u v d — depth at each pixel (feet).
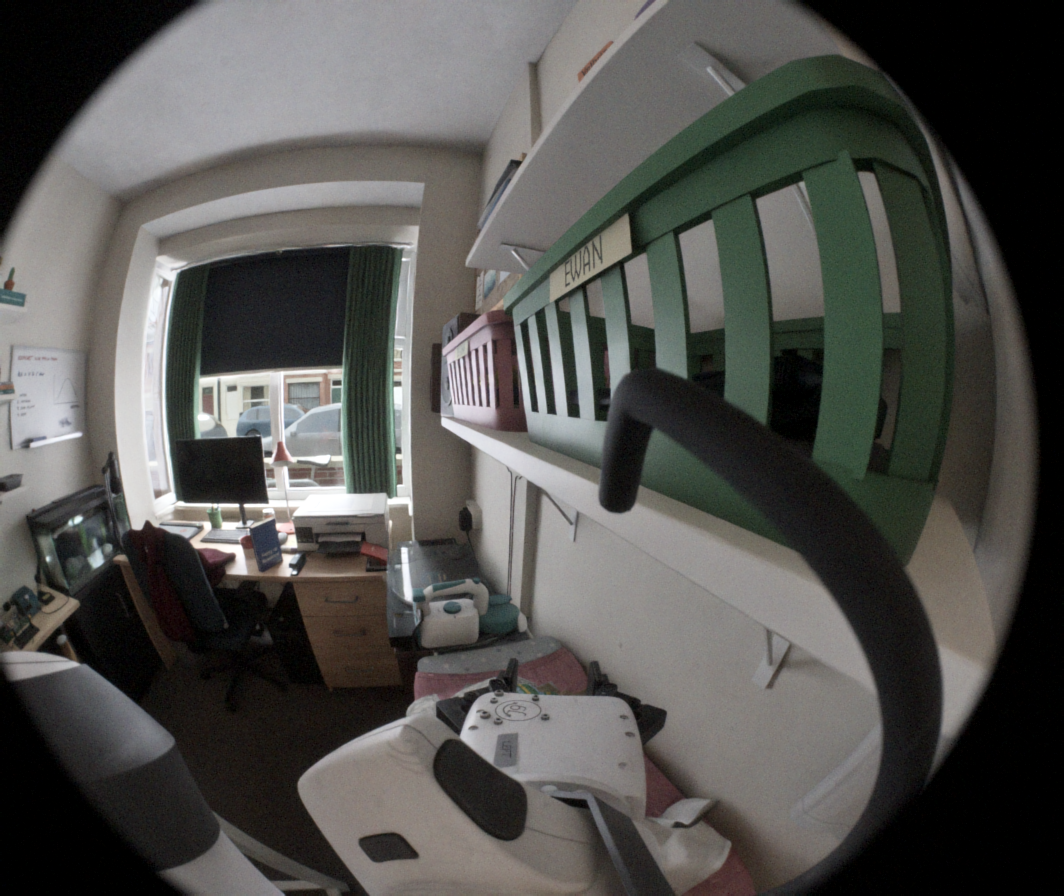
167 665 2.783
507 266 1.968
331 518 4.083
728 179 0.182
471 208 4.047
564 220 1.316
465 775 0.174
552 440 0.748
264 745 2.426
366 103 2.357
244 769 1.878
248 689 3.318
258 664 3.950
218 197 2.677
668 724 1.079
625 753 0.322
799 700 0.523
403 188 3.831
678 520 0.303
